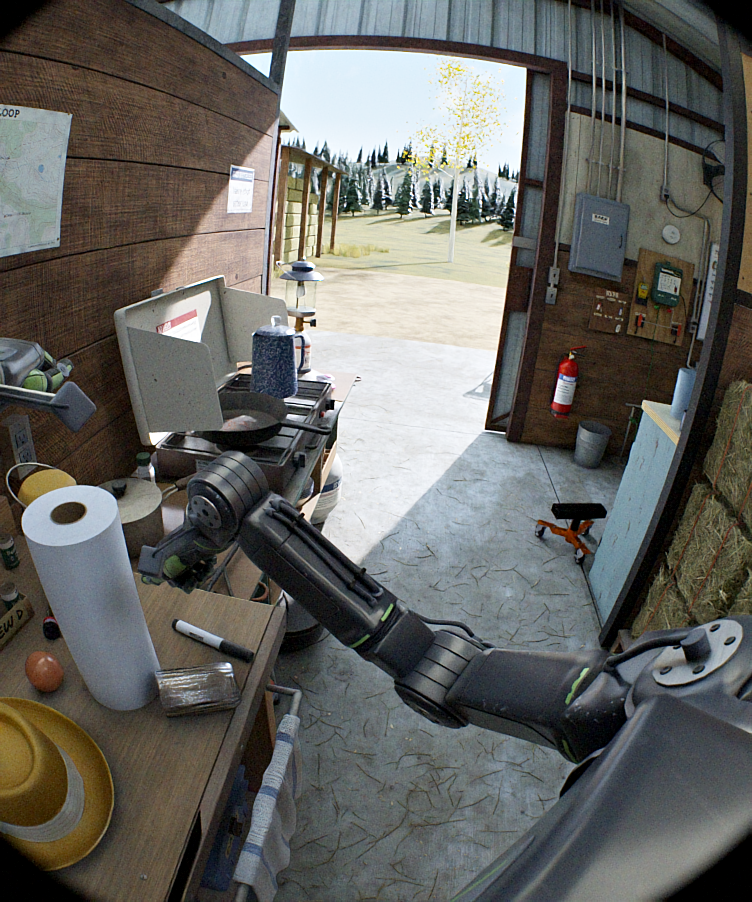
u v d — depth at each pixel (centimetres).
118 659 48.6
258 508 46.7
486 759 132.5
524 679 33.1
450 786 122.8
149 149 105.7
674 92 239.1
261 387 145.3
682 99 240.2
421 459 323.9
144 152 104.0
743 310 120.0
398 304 850.8
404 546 238.6
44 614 63.5
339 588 45.9
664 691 19.0
